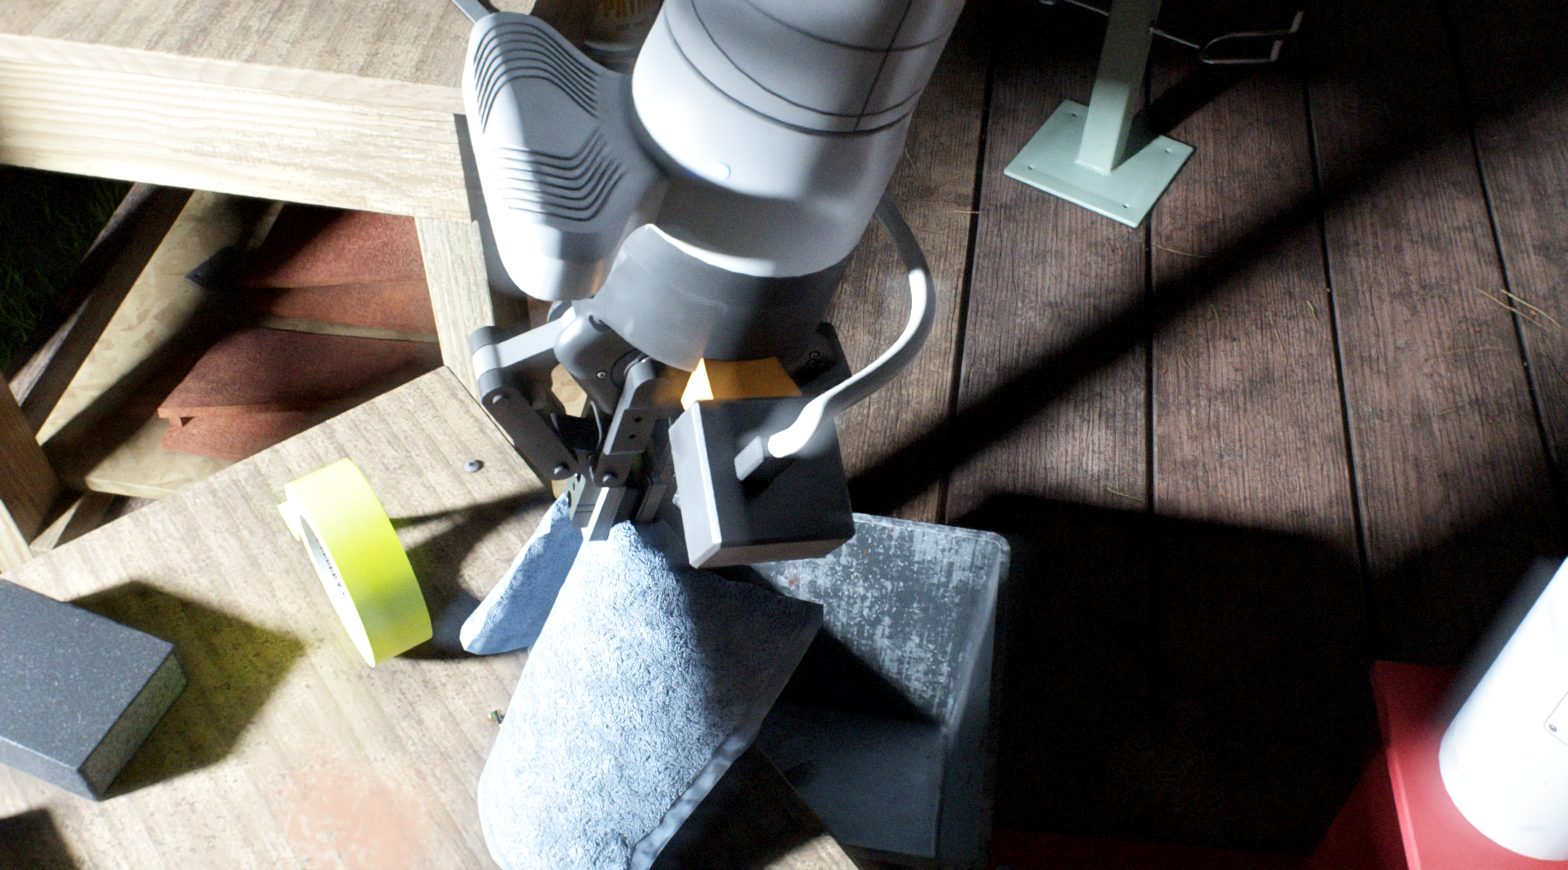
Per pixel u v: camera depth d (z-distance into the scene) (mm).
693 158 378
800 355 483
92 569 746
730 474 404
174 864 647
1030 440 1753
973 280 1931
